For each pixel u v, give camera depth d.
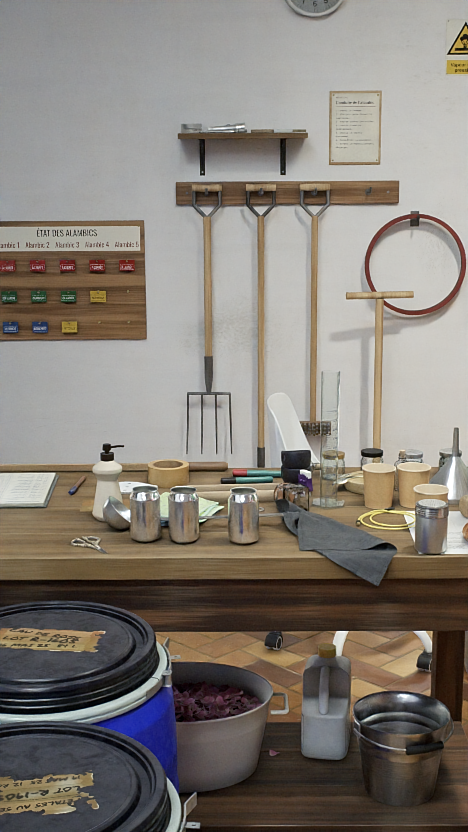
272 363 5.617
